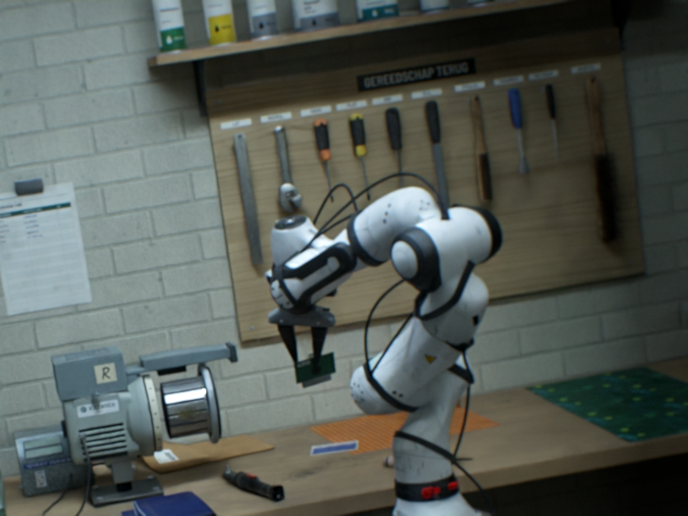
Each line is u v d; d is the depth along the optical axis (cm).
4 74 406.3
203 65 398.9
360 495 354.7
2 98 407.2
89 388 374.5
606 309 430.8
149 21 407.4
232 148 412.6
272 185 415.1
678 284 431.5
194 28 408.7
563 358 432.0
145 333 420.6
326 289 336.8
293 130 413.3
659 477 440.1
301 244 340.4
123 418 375.7
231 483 380.8
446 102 415.6
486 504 436.8
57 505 386.4
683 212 428.3
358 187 417.2
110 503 378.4
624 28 414.2
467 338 309.7
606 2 417.1
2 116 408.0
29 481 397.7
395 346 320.0
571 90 418.1
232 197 414.7
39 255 414.3
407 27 413.5
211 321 421.6
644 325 432.6
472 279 304.6
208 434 388.1
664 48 420.5
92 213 414.1
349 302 422.1
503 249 423.5
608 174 416.3
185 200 415.7
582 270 426.4
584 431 376.0
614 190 423.6
